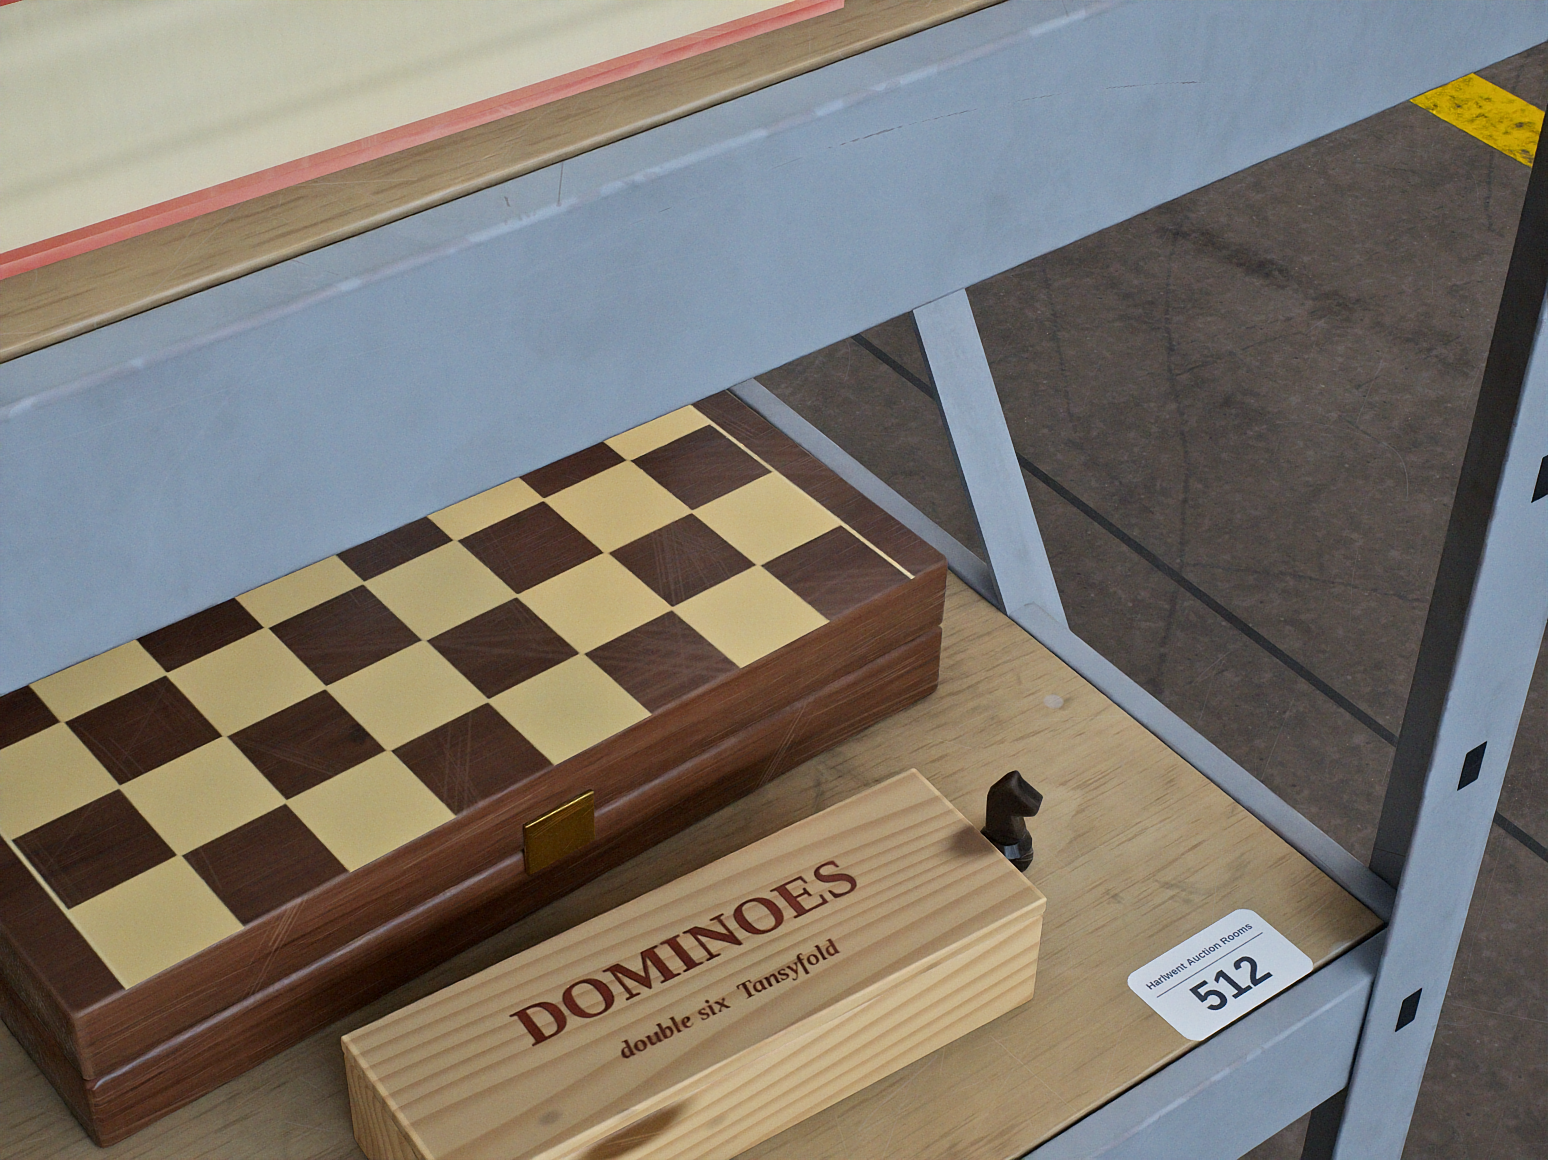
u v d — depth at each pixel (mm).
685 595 807
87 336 385
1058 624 885
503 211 413
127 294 393
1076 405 1809
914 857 743
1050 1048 746
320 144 419
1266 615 1645
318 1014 740
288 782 743
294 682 774
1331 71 520
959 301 875
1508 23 549
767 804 817
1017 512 890
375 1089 679
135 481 392
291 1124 721
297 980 726
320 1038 744
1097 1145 721
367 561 817
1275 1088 767
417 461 425
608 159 425
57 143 392
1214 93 501
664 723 772
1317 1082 784
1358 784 1532
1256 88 508
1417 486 1747
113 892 709
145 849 722
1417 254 1960
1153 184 504
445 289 409
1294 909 788
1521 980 1419
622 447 863
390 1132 681
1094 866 800
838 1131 722
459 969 764
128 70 392
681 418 876
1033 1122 726
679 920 724
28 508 382
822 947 717
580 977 707
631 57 445
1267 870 800
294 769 747
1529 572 683
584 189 418
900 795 762
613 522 833
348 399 409
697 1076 683
